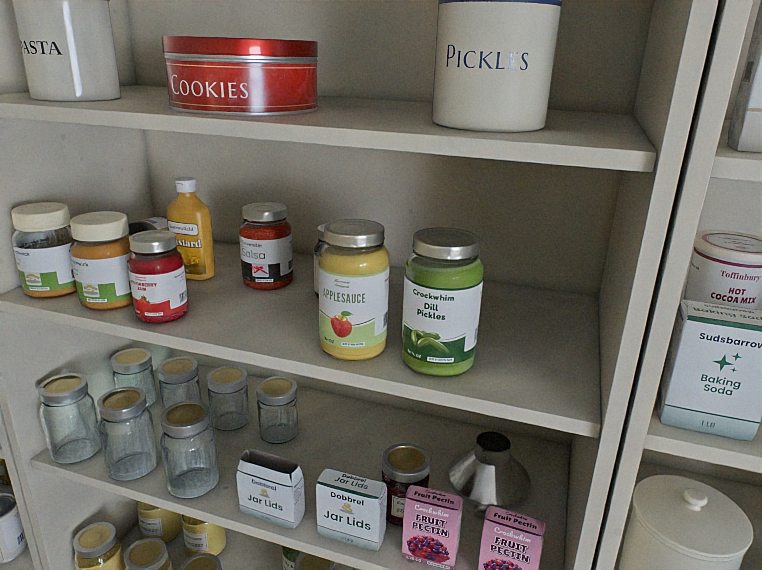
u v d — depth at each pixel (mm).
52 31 706
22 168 861
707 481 950
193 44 626
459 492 896
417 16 860
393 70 899
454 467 934
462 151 546
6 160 835
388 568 773
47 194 909
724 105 455
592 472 618
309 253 1064
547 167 875
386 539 818
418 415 1097
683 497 696
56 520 1026
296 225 1052
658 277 537
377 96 921
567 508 886
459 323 647
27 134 861
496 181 908
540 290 933
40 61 719
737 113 521
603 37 792
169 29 997
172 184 1109
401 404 1117
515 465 913
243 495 840
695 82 456
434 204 954
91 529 1064
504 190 908
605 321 739
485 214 932
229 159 1049
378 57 899
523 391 653
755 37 500
